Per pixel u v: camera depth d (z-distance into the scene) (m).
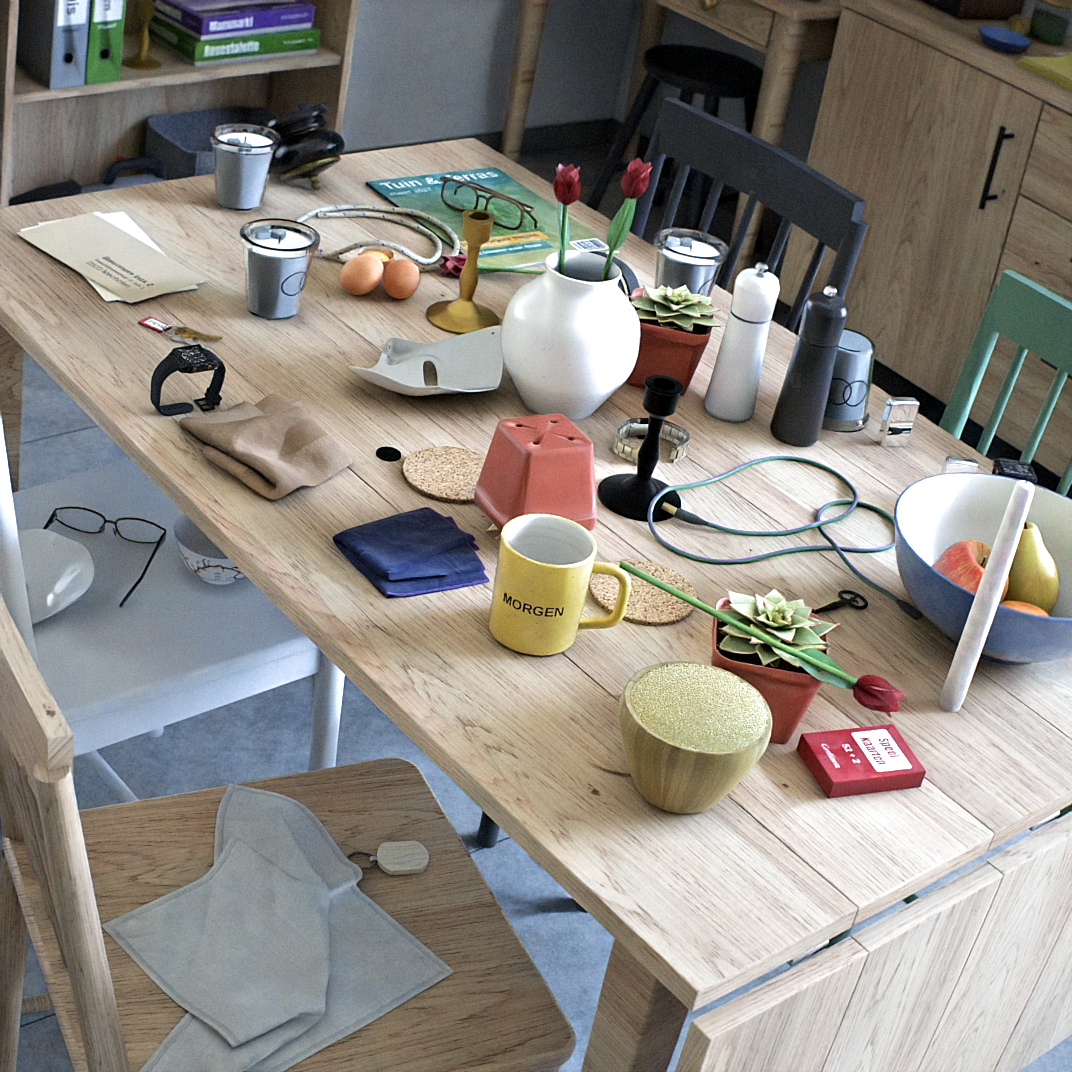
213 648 2.012
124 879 1.690
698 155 2.499
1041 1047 1.831
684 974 1.289
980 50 3.355
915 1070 1.604
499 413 1.939
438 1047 1.579
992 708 1.624
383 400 1.925
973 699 1.631
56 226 2.161
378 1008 1.606
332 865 1.750
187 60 3.655
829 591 1.746
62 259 2.088
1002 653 1.624
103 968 1.328
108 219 2.202
